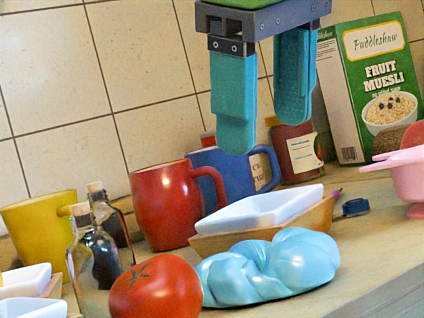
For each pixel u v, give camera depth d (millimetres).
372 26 1333
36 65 1132
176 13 1296
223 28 568
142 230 992
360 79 1316
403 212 874
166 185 968
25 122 1114
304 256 639
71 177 1152
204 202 1006
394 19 1359
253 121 597
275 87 655
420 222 805
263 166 1395
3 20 1107
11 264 1069
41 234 919
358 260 714
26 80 1121
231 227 778
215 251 789
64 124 1152
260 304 650
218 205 981
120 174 1204
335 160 1496
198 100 1309
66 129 1154
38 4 1142
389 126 1342
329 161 1500
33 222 915
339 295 621
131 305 577
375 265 683
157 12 1273
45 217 916
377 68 1335
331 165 1436
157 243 983
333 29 1300
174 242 978
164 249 982
